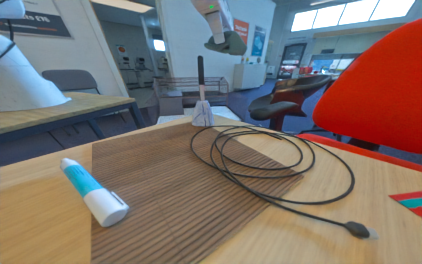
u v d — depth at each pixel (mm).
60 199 158
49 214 142
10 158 1207
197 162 212
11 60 358
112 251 111
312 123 1931
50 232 127
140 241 117
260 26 3791
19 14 369
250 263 107
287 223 134
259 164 208
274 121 550
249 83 4164
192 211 141
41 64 1597
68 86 1722
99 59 1909
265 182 176
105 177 184
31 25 1437
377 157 496
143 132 307
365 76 489
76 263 107
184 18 2410
